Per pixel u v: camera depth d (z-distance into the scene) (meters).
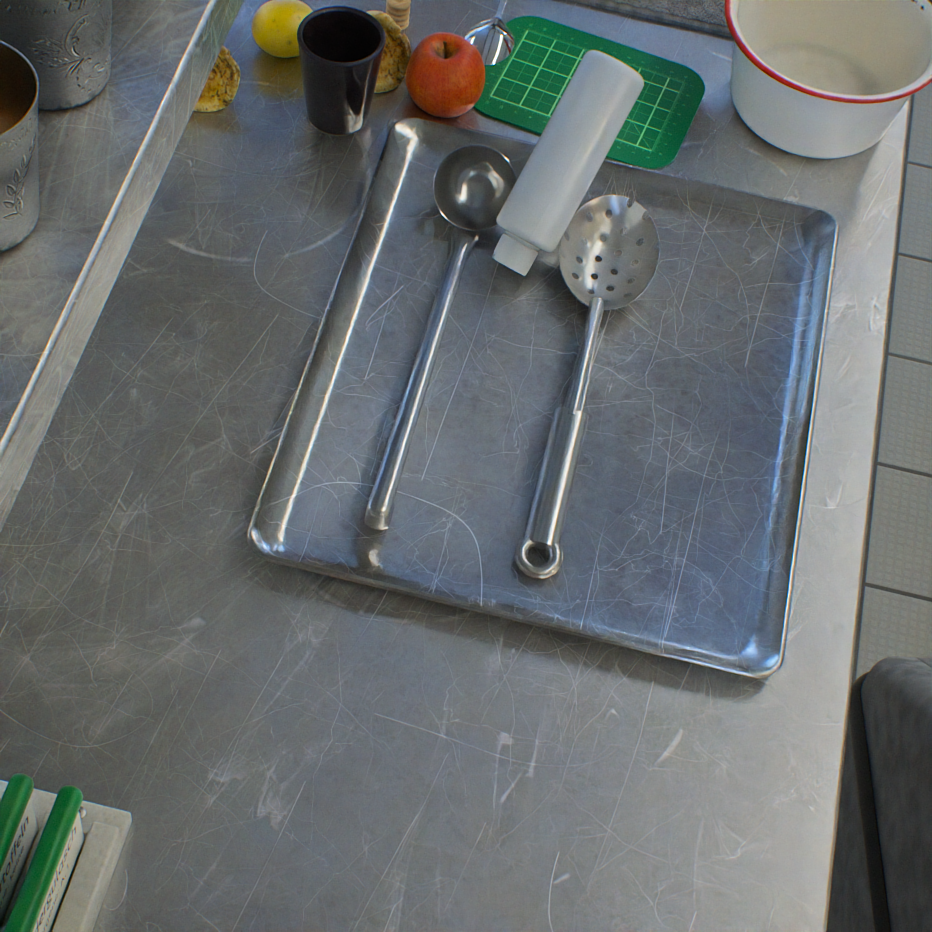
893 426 2.454
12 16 0.810
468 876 1.059
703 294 1.345
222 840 1.057
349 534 1.189
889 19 1.468
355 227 1.328
